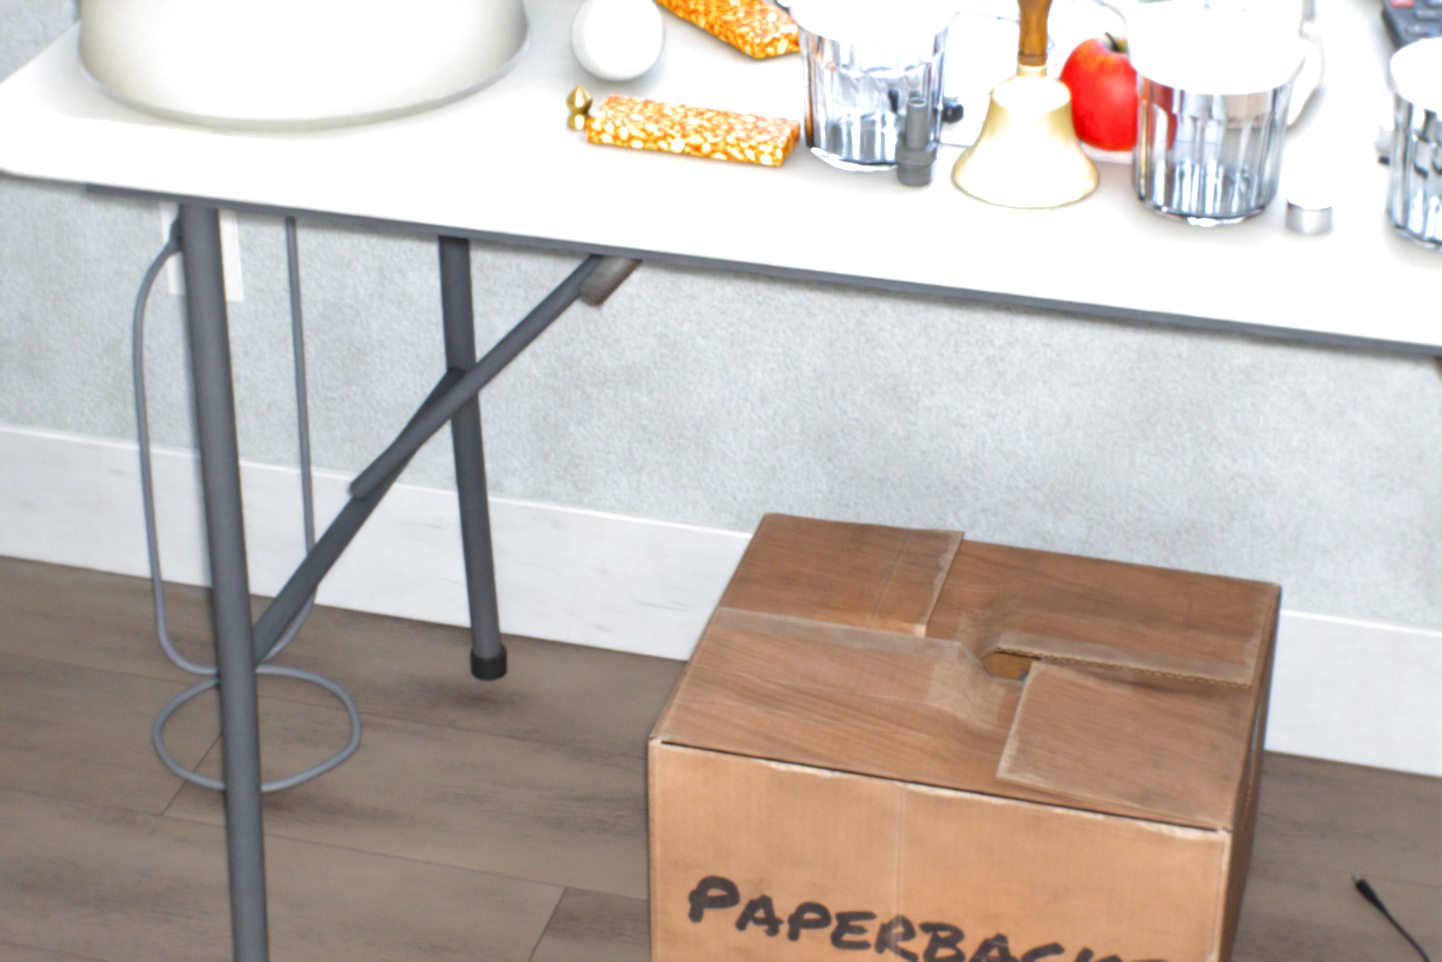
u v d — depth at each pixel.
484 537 2.450
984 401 2.364
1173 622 2.121
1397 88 1.541
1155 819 1.928
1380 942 2.223
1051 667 2.063
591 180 1.651
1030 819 1.952
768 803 2.004
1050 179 1.616
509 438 2.507
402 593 2.602
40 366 2.606
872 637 2.097
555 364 2.458
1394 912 2.254
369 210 1.695
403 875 2.296
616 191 1.646
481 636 2.509
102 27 1.743
